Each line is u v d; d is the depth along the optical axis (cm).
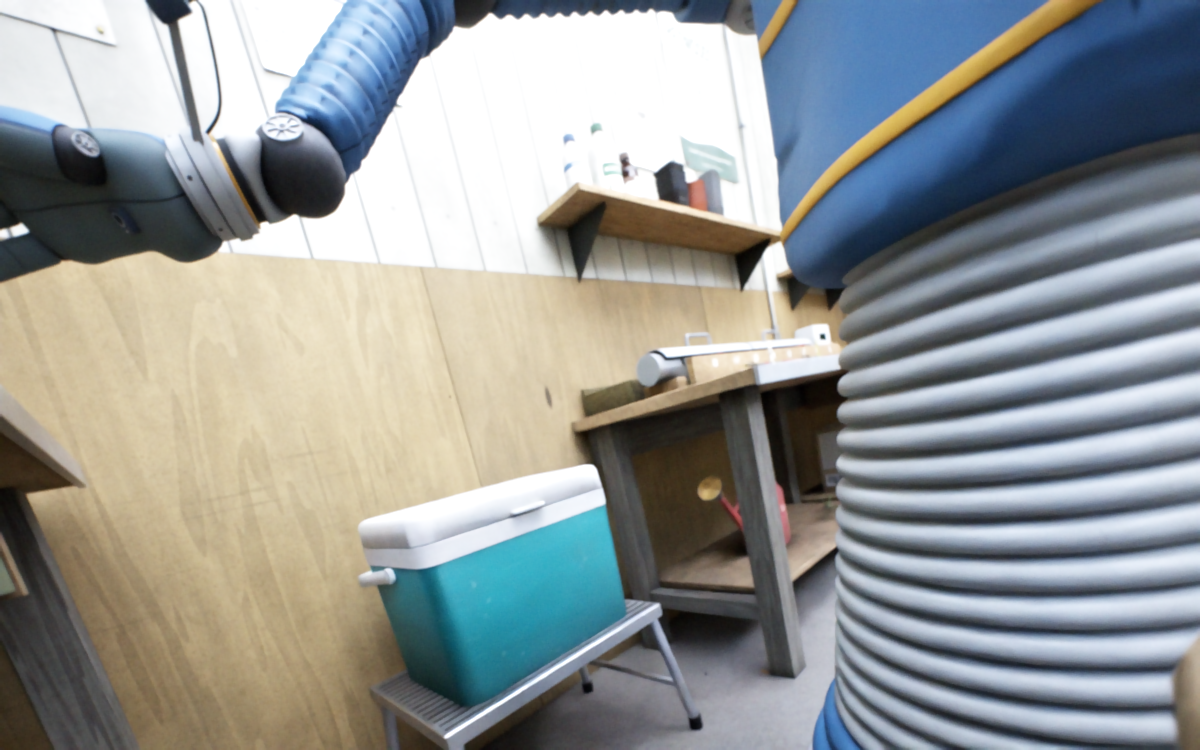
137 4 85.8
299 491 100.6
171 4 36.2
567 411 149.5
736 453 116.9
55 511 77.7
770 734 105.6
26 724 75.1
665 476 180.2
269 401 97.5
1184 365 38.2
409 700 90.0
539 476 104.1
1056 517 42.5
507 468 134.5
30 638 65.0
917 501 49.6
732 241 196.5
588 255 147.4
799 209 57.5
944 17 38.6
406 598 85.2
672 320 185.5
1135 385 39.3
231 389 93.4
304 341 101.9
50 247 45.8
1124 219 37.9
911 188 42.3
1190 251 37.5
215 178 42.9
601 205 138.9
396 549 80.9
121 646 82.3
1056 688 43.2
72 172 40.4
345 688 105.4
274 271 98.6
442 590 77.6
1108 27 31.6
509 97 138.2
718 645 151.8
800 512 203.0
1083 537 40.8
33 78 77.3
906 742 54.5
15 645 64.2
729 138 215.3
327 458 104.3
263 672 95.6
